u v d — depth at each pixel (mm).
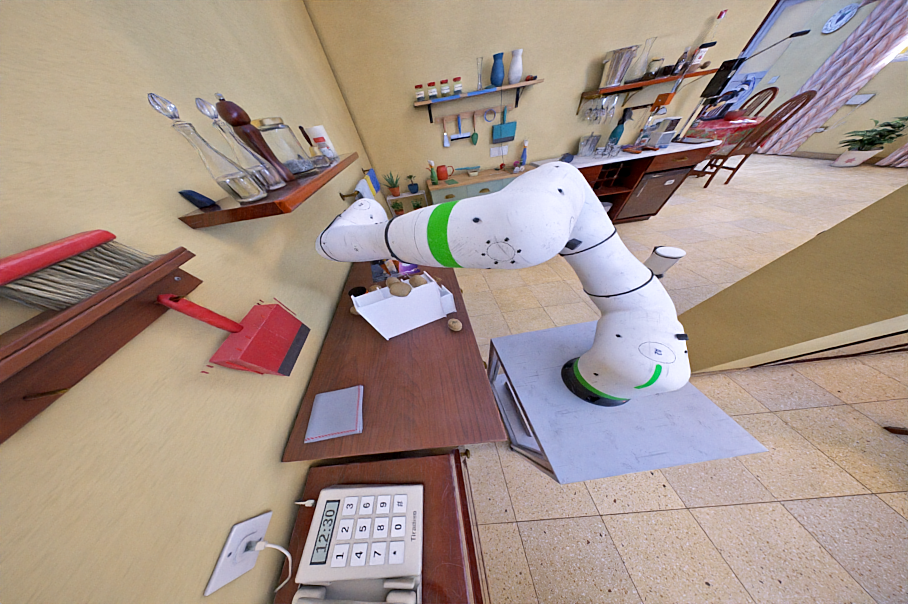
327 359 608
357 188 1138
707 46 1327
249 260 483
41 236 235
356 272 952
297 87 905
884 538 691
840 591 635
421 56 1435
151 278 265
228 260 436
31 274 213
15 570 185
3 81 234
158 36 403
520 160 1997
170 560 271
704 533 748
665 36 1455
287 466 458
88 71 301
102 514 232
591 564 732
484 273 2079
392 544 370
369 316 514
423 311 594
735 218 2185
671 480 855
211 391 355
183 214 375
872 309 561
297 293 612
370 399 501
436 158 1974
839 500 760
